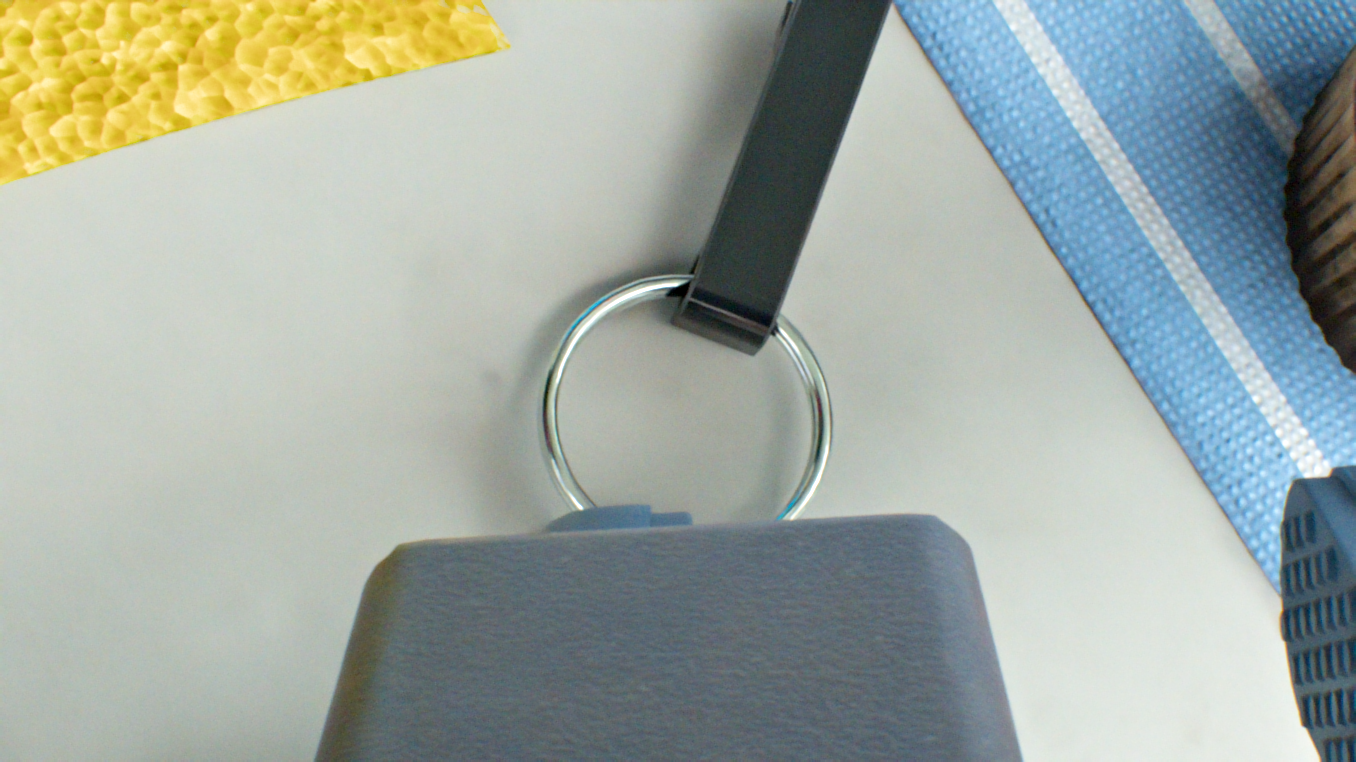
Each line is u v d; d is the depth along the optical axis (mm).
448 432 306
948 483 319
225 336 302
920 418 320
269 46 312
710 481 312
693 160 322
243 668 293
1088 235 331
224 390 301
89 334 299
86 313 299
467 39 318
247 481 298
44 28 306
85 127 304
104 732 287
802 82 314
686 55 326
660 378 314
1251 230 337
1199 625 322
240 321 303
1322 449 331
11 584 289
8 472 292
